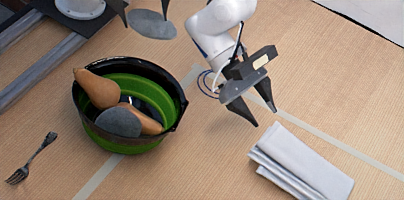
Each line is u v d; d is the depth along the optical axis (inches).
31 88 70.99
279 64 84.97
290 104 80.85
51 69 73.26
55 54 74.07
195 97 77.32
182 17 85.71
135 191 66.49
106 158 68.12
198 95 77.66
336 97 83.85
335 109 82.40
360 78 87.43
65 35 77.84
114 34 80.28
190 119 74.91
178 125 73.84
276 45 87.19
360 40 92.60
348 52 90.22
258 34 87.63
